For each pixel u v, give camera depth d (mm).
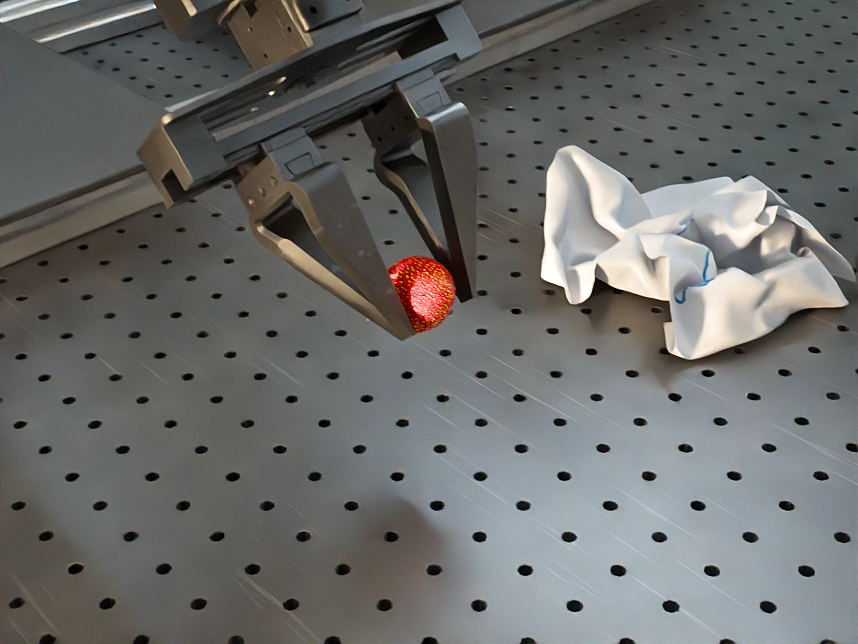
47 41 910
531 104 804
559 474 492
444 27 480
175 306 611
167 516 480
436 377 550
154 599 442
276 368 562
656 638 416
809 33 890
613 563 447
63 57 791
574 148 618
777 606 426
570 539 465
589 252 616
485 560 451
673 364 550
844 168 706
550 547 456
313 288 620
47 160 659
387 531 467
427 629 424
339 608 435
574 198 628
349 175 727
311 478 500
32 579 454
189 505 488
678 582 438
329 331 586
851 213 661
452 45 480
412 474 494
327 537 466
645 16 936
